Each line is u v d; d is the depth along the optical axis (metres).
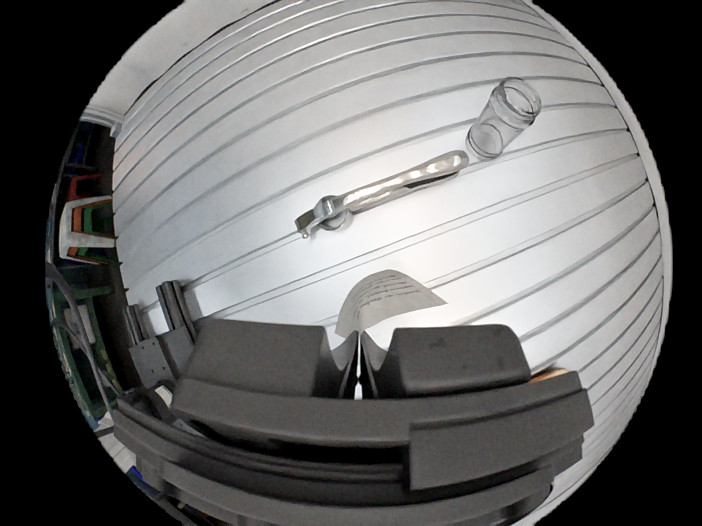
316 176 0.316
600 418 0.260
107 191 1.366
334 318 0.326
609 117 0.235
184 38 0.279
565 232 0.271
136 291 0.360
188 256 0.338
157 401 0.255
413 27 0.279
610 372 0.259
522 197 0.288
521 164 0.275
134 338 0.337
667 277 0.192
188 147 0.332
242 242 0.324
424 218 0.295
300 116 0.307
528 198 0.287
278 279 0.320
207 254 0.333
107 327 1.428
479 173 0.284
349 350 0.099
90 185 1.435
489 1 0.248
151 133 0.345
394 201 0.298
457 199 0.289
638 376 0.237
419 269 0.298
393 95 0.291
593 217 0.261
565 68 0.243
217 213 0.328
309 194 0.310
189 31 0.266
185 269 0.340
